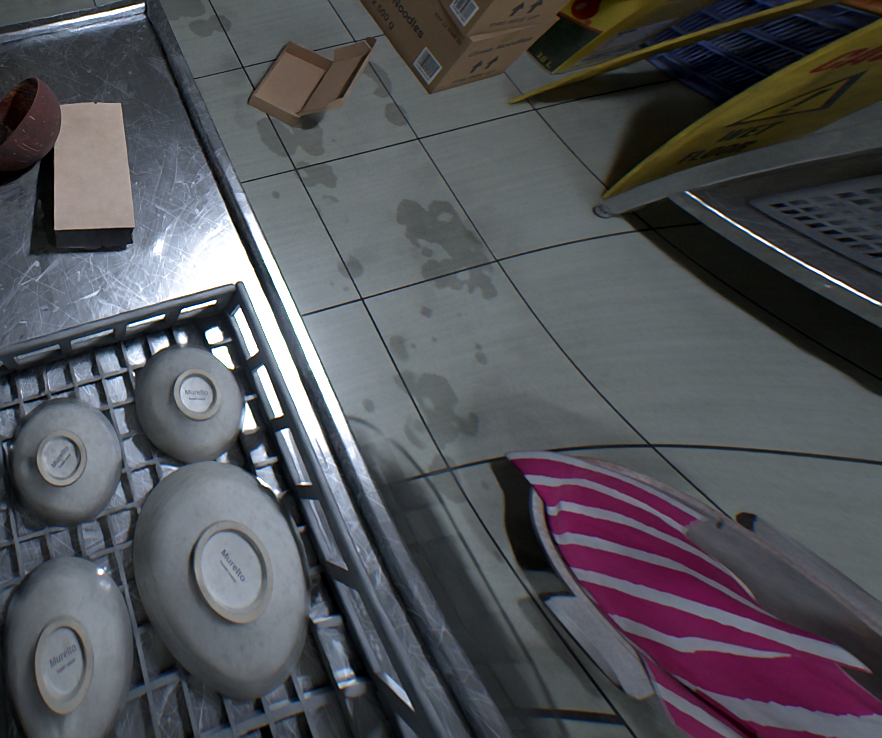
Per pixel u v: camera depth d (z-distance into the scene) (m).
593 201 1.649
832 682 1.174
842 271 1.365
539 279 1.541
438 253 1.586
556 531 1.214
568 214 1.631
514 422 1.377
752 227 1.406
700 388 1.428
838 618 1.213
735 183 1.457
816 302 1.529
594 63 1.872
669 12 1.682
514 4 1.543
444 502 1.302
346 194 1.686
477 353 1.453
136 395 0.609
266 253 0.681
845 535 1.337
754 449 1.384
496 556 1.264
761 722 1.158
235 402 0.572
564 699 1.196
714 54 1.780
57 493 0.531
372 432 1.372
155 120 0.801
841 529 1.341
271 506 0.526
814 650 1.160
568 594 1.172
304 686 0.511
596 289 1.527
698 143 1.520
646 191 1.505
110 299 0.677
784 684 1.162
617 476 1.257
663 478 1.345
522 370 1.432
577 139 1.750
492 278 1.546
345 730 0.504
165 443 0.574
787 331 1.496
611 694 1.206
